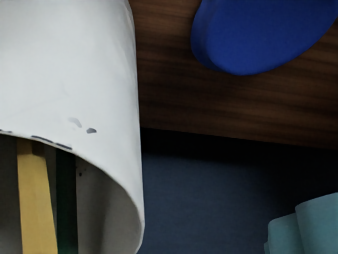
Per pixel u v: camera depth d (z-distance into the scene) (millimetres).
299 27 206
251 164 292
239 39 209
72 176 174
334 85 244
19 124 116
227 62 215
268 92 245
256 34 209
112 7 178
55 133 119
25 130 115
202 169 281
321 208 51
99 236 174
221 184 276
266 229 261
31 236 100
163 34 218
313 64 234
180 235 246
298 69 236
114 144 134
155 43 221
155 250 237
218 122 256
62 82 132
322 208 50
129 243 155
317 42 226
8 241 181
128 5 199
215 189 272
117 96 149
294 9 201
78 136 123
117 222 169
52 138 117
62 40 144
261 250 251
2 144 211
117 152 133
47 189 114
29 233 101
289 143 271
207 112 251
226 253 245
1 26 140
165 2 207
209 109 250
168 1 207
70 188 171
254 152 300
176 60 228
